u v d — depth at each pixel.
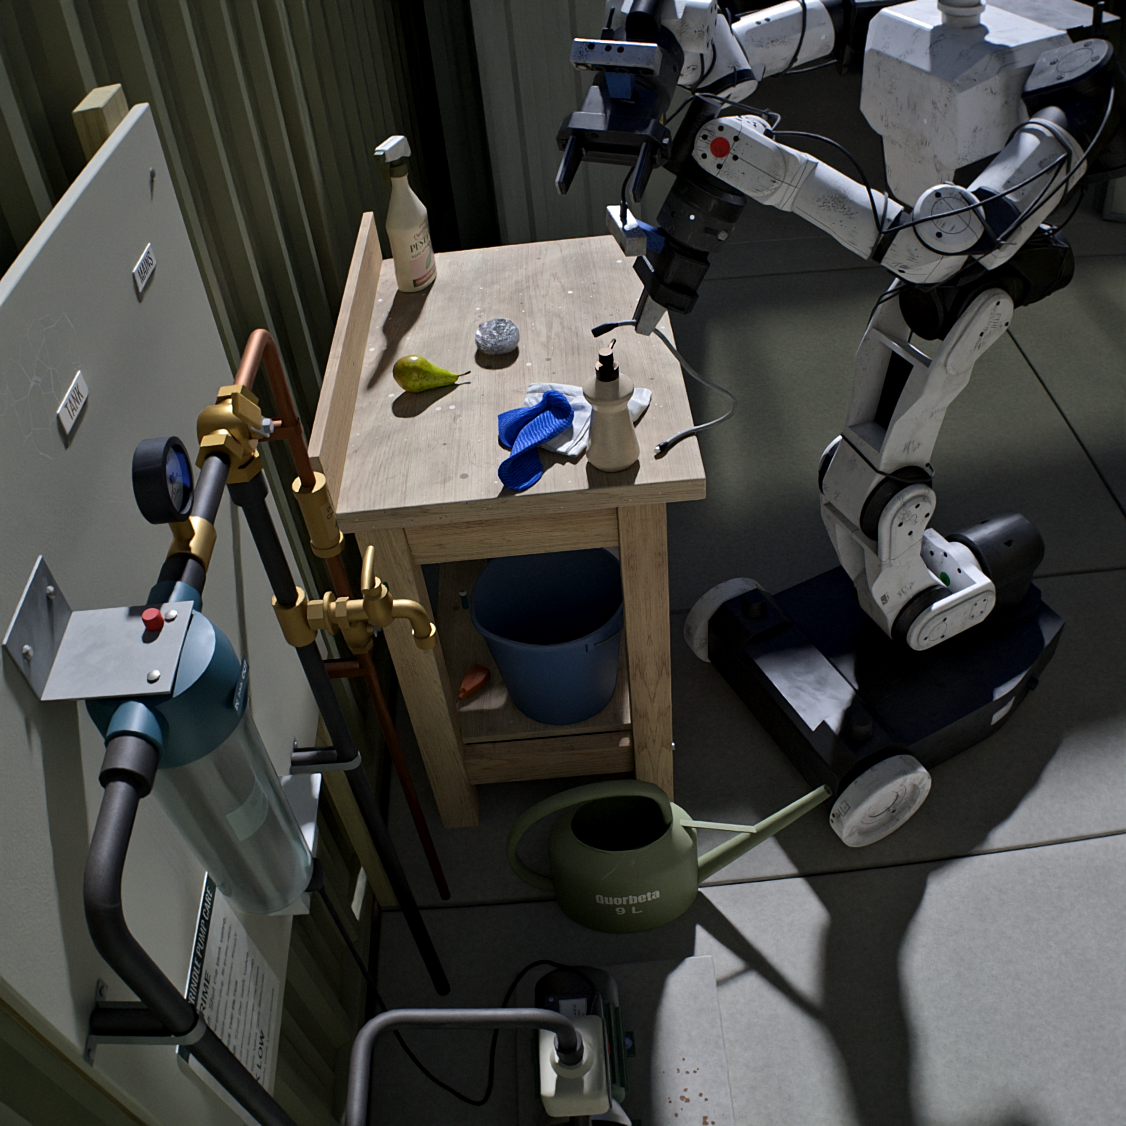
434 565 2.633
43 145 0.955
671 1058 1.652
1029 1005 1.700
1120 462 2.689
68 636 0.778
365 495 1.476
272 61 1.810
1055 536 2.513
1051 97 1.139
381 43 3.089
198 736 0.760
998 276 1.524
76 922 0.745
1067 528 2.529
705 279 3.532
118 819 0.672
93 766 0.809
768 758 2.135
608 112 1.093
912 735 1.936
